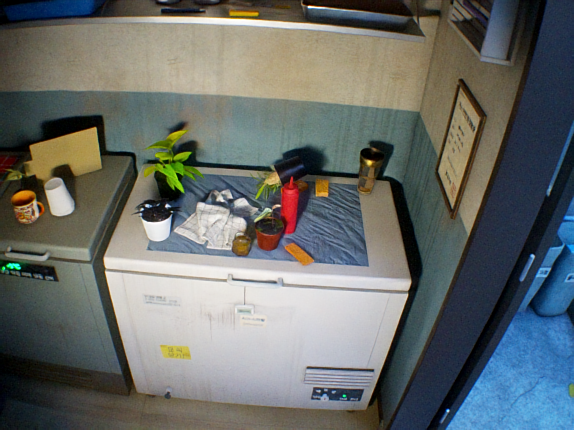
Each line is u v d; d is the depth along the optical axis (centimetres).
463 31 116.7
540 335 247.3
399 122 187.9
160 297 161.7
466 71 135.1
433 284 155.0
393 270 157.3
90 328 174.4
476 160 126.2
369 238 168.5
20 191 163.1
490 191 115.8
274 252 159.9
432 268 157.5
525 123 103.9
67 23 137.4
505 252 127.5
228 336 173.0
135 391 208.5
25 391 199.2
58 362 190.6
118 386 198.3
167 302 163.1
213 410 205.4
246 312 162.6
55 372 193.0
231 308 163.8
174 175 169.6
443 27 156.4
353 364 181.5
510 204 117.8
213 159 200.6
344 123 189.1
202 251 157.8
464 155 133.6
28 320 174.4
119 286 159.4
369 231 171.4
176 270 153.8
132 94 183.1
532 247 132.1
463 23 123.1
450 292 138.3
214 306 163.5
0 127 191.5
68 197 160.0
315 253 160.9
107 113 188.1
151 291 160.2
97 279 160.1
